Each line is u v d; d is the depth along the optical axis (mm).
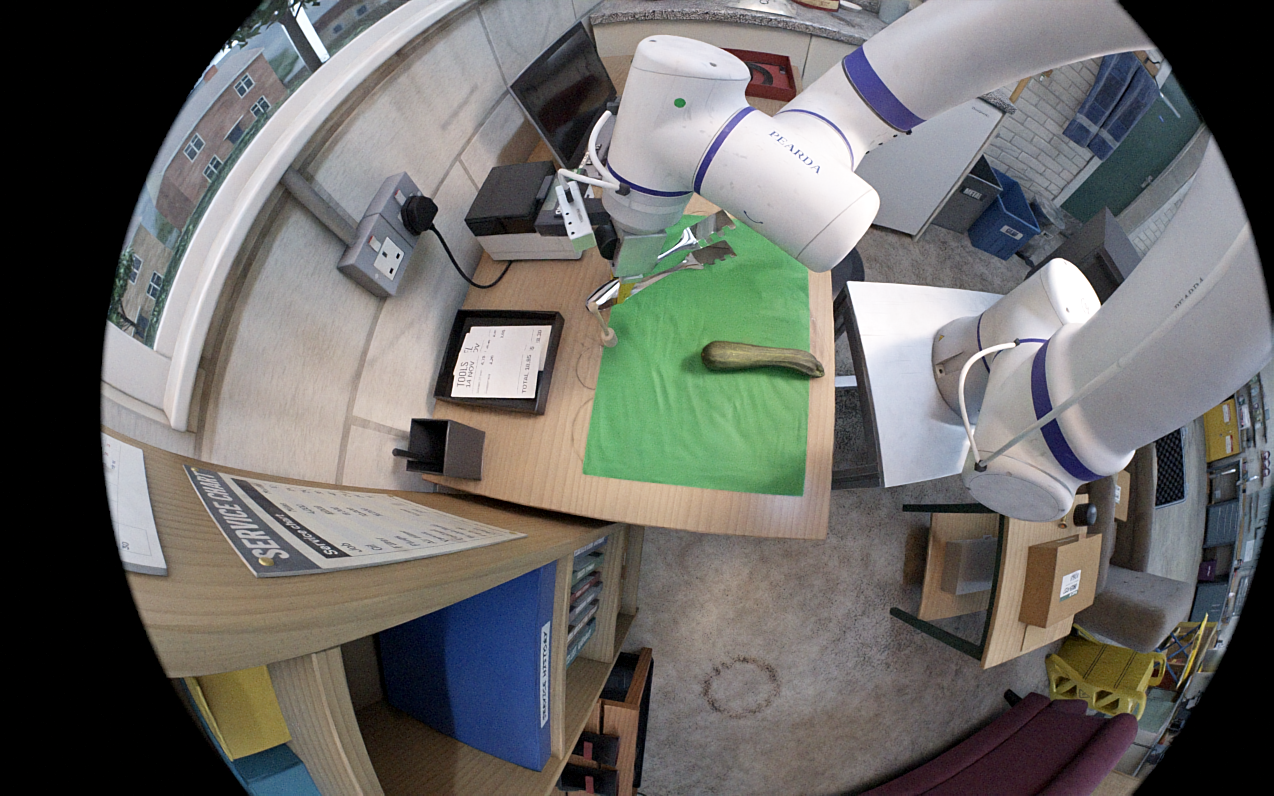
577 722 423
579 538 419
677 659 1059
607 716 639
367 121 230
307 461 263
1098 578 523
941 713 939
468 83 376
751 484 476
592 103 580
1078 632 876
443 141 389
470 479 478
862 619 1079
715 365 485
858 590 1106
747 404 501
